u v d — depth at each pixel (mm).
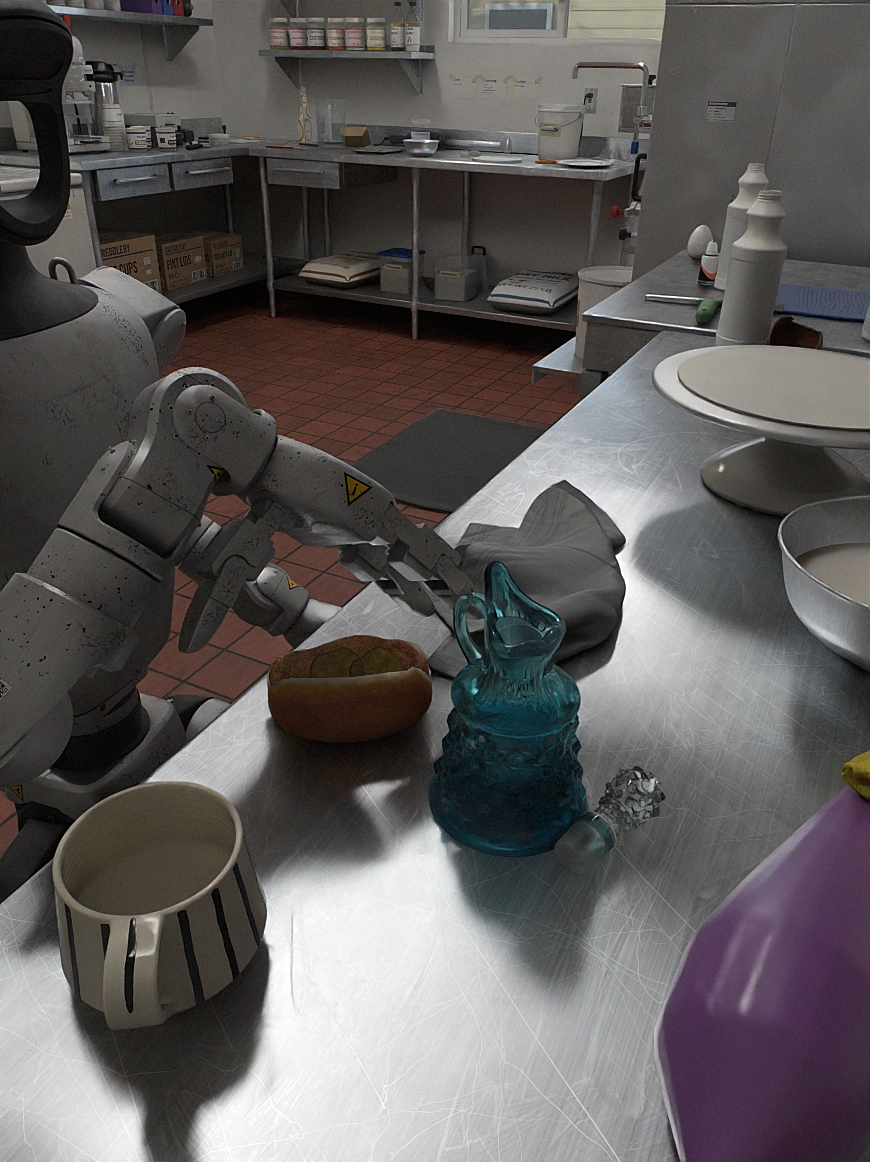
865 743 560
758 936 346
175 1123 350
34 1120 350
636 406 1124
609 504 865
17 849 703
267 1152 341
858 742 560
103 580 428
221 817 416
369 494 501
